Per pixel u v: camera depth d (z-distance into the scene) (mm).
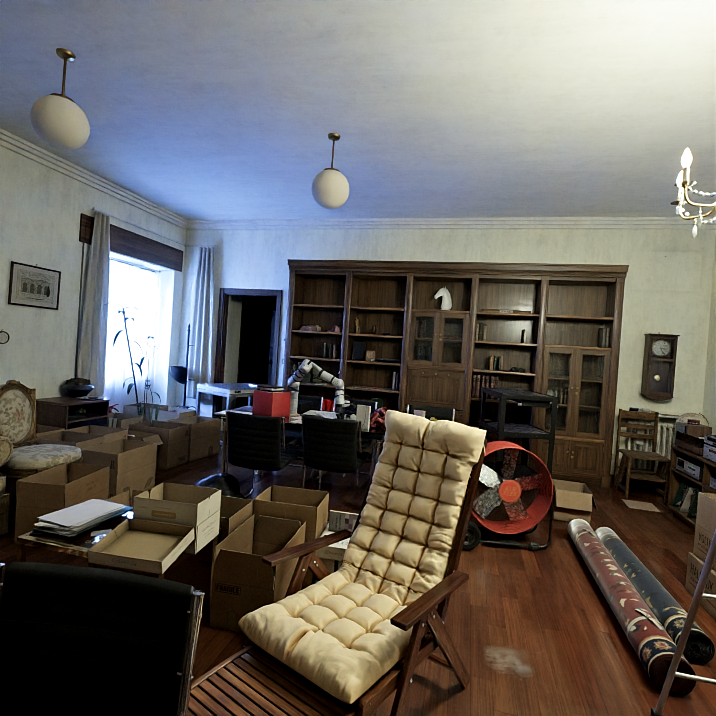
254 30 2463
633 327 5143
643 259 5119
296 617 1455
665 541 3449
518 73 2681
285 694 1215
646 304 5110
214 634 1999
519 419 5434
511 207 5045
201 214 6156
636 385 5133
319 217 5937
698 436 4163
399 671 1321
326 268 5673
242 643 1952
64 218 4643
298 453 3690
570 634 2174
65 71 2766
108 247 5091
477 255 5580
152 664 915
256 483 4239
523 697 1742
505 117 3182
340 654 1229
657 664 1802
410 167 4154
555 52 2474
